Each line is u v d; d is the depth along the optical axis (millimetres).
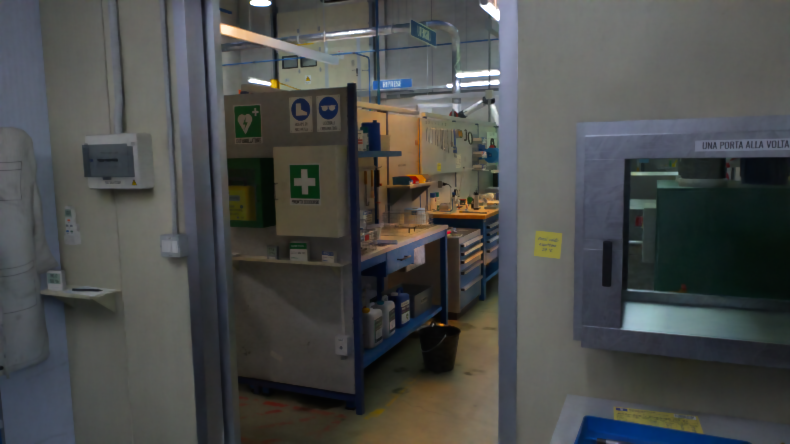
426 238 4665
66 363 2617
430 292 5063
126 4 2274
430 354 4149
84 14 2365
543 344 1782
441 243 5098
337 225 3272
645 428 1468
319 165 3274
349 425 3378
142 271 2395
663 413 1622
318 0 16923
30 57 2427
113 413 2554
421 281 5527
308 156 3296
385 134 5526
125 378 2501
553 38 1674
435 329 4374
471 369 4211
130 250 2408
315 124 3409
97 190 2444
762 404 1569
